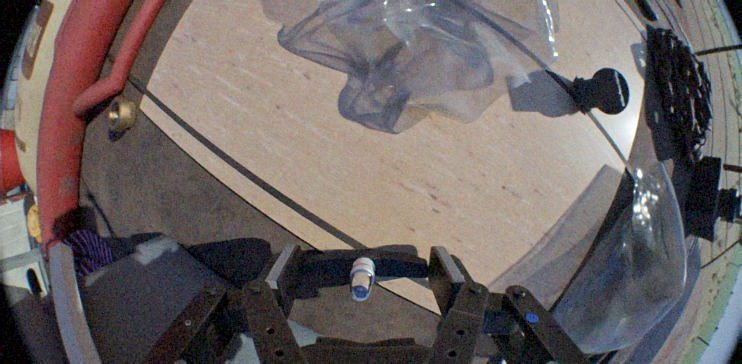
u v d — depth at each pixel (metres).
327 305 0.148
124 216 0.145
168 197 0.141
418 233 0.138
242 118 0.131
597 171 0.131
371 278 0.111
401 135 0.131
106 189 0.142
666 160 0.129
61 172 0.095
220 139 0.133
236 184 0.136
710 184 0.088
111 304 0.060
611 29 0.114
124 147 0.136
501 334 0.082
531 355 0.059
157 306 0.085
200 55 0.125
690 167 0.117
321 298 0.147
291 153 0.134
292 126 0.132
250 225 0.142
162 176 0.139
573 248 0.139
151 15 0.109
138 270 0.093
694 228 0.124
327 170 0.134
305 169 0.135
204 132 0.132
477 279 0.142
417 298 0.144
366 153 0.133
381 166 0.134
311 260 0.130
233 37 0.124
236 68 0.127
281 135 0.132
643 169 0.131
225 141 0.133
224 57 0.126
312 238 0.140
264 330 0.058
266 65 0.127
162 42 0.125
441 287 0.107
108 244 0.151
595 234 0.137
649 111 0.124
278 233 0.142
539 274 0.141
